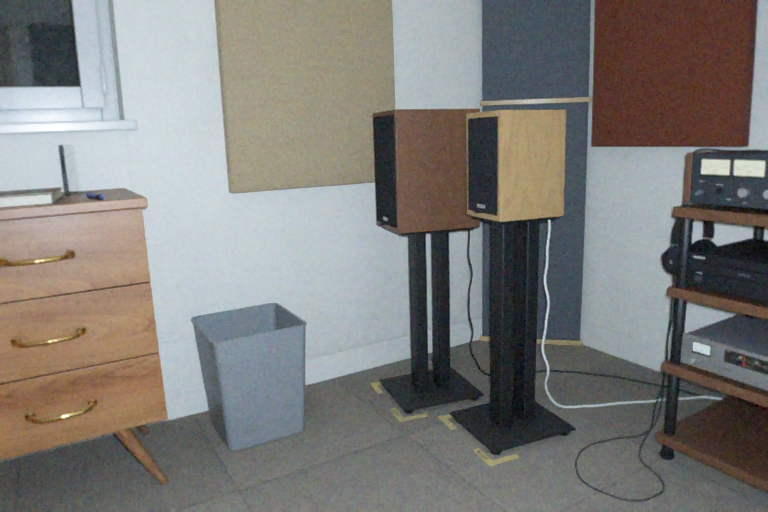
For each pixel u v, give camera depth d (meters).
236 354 1.513
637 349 2.073
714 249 1.350
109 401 1.276
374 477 1.438
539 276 2.274
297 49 1.757
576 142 2.137
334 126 1.864
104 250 1.223
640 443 1.544
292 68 1.759
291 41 1.743
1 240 1.117
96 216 1.204
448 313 1.848
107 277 1.234
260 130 1.738
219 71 1.680
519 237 1.570
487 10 2.116
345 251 2.014
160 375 1.328
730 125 1.644
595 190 2.160
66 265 1.188
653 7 1.799
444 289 1.828
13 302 1.147
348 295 2.048
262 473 1.468
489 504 1.313
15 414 1.178
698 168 1.291
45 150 1.487
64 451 1.589
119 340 1.268
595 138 2.070
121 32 1.537
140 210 1.249
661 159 1.905
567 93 2.109
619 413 1.719
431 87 2.092
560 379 1.980
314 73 1.799
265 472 1.473
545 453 1.518
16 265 1.103
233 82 1.672
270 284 1.886
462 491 1.367
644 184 1.974
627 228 2.059
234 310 1.764
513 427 1.617
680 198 1.864
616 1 1.913
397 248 2.128
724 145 1.668
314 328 1.998
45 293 1.175
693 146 1.754
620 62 1.935
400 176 1.629
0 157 1.435
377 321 2.131
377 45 1.898
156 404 1.334
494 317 1.585
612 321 2.170
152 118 1.616
